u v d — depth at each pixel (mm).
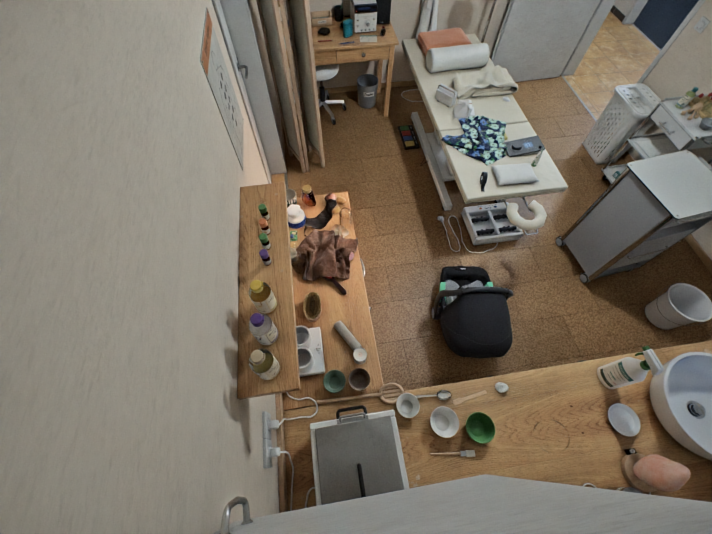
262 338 880
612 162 3282
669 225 1993
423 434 1343
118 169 486
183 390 594
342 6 3043
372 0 2871
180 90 771
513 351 2390
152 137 604
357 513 517
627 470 1267
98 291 411
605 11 3415
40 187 345
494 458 1304
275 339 933
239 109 1397
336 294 1638
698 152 2682
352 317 1581
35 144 346
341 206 1902
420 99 3757
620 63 4108
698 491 1254
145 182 558
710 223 2664
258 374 831
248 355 931
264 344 926
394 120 3584
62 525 319
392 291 2614
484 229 2847
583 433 1347
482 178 2289
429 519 387
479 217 2864
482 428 1351
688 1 4864
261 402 1130
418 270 2704
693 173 2041
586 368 1471
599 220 2373
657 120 2544
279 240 1115
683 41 2683
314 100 2642
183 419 580
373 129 3515
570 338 2437
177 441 550
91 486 360
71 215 383
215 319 800
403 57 3593
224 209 997
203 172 854
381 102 3730
